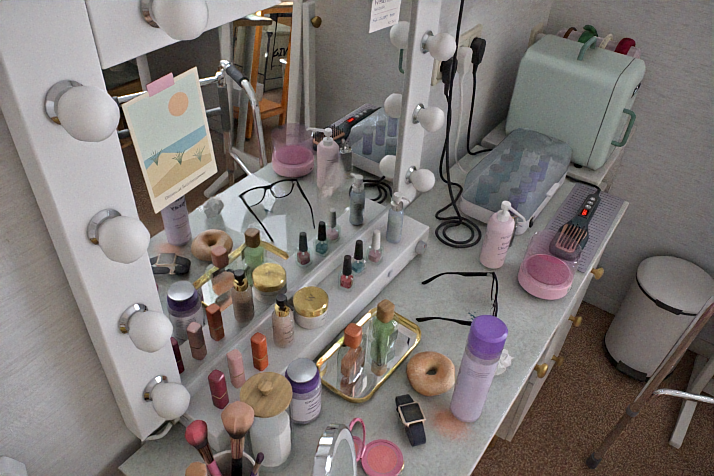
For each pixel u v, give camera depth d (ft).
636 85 4.566
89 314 2.141
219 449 2.804
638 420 5.935
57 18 1.550
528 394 4.801
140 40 1.797
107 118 1.596
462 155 5.306
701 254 6.058
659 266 5.916
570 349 6.630
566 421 5.896
